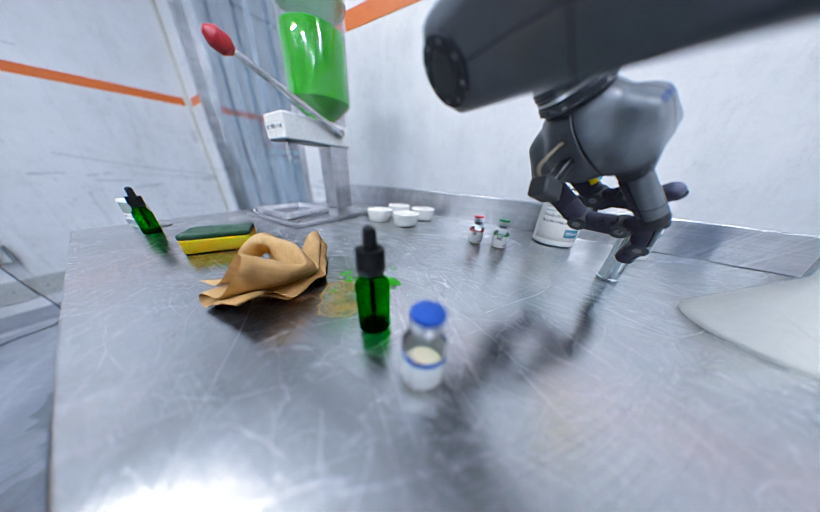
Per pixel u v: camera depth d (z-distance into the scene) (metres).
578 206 0.213
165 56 1.272
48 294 1.118
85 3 0.979
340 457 0.087
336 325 0.167
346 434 0.096
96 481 0.073
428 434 0.098
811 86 0.282
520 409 0.111
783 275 0.324
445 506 0.075
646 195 0.154
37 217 1.034
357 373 0.127
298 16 0.386
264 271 0.167
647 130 0.130
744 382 0.128
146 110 1.272
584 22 0.064
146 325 0.152
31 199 1.005
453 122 0.588
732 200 0.372
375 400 0.112
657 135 0.130
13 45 0.856
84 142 1.103
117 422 0.092
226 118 1.646
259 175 1.990
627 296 0.232
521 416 0.107
